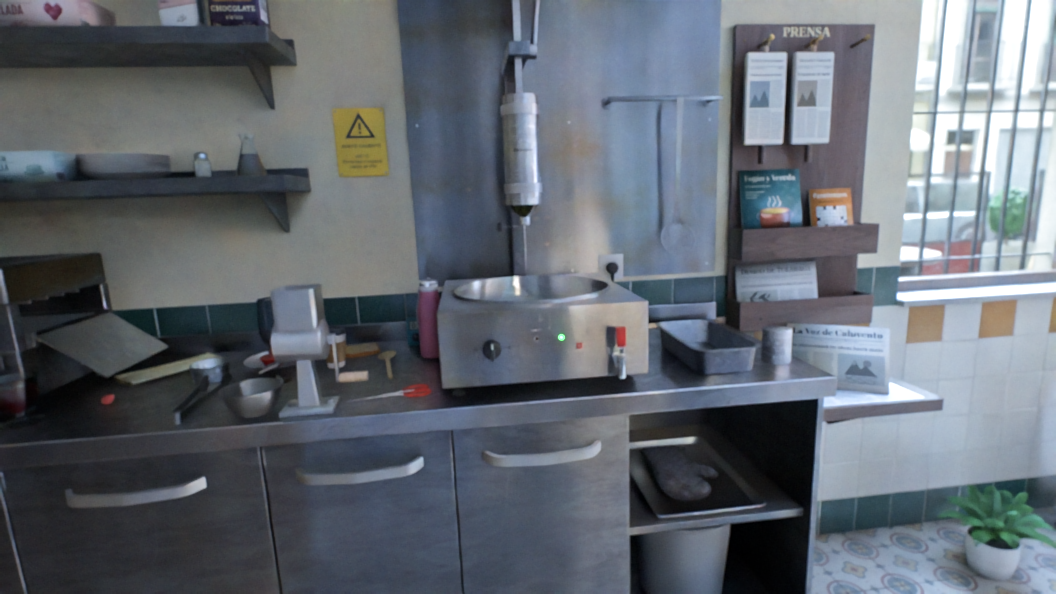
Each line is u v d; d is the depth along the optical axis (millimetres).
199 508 1153
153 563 1162
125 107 1556
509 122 1405
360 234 1701
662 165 1773
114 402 1280
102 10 1423
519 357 1203
